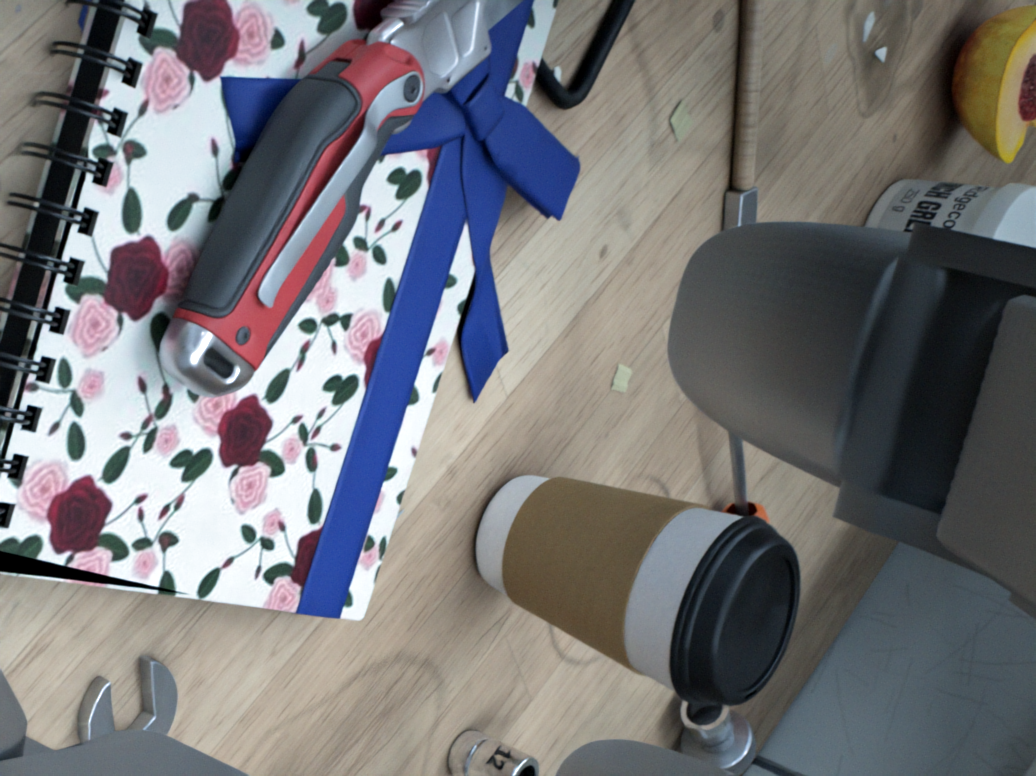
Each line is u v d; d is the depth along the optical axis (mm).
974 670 801
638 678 684
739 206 593
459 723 594
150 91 372
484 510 556
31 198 363
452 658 575
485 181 470
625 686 678
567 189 499
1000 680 791
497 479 555
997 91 664
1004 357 106
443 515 540
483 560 554
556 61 497
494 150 462
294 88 395
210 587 450
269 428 443
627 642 507
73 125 370
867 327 125
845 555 805
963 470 110
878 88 658
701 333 144
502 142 464
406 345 471
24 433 384
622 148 539
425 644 560
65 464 396
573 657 637
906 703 807
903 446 126
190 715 485
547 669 626
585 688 654
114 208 378
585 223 539
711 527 491
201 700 487
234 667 492
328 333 446
